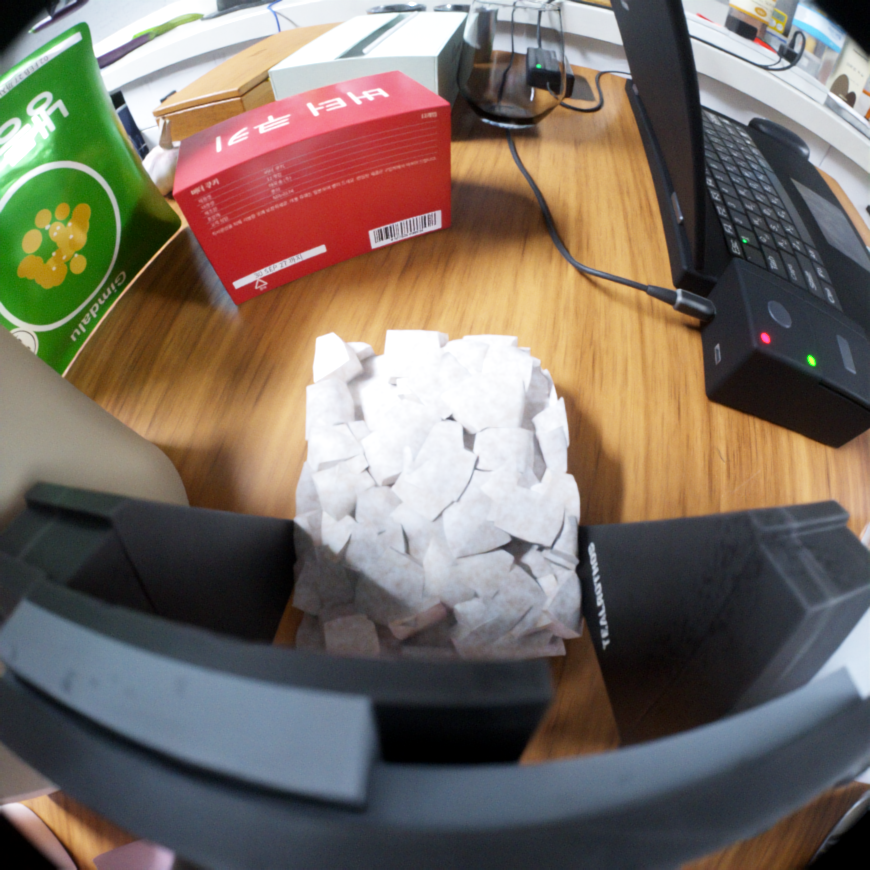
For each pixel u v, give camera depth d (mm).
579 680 129
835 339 131
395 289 200
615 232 217
